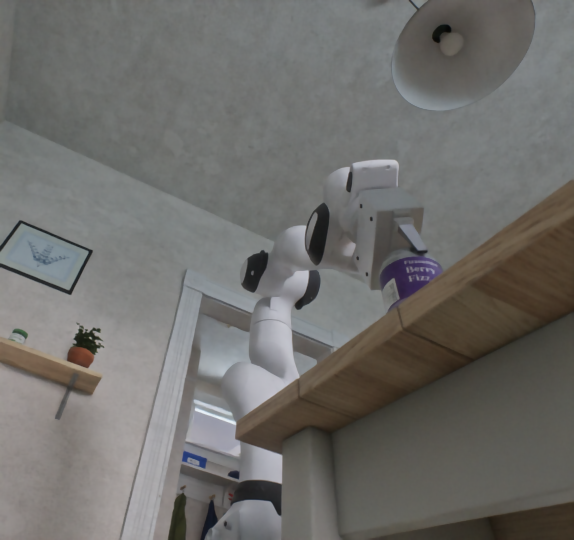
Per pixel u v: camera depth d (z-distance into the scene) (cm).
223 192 276.0
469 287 28.5
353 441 43.2
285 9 195.9
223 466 401.7
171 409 183.8
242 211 284.4
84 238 228.7
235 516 73.4
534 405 28.2
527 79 199.4
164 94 235.4
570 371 27.0
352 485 40.8
